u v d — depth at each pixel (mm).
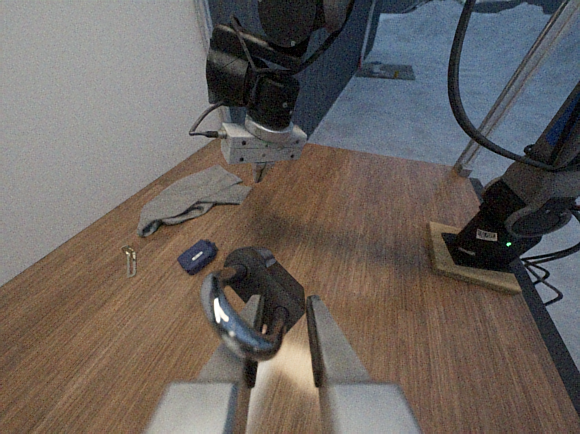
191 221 477
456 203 516
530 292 353
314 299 85
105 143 460
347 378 50
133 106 496
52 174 391
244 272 86
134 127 510
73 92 391
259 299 85
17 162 347
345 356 57
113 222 477
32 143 358
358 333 307
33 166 366
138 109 509
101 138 451
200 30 617
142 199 536
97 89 424
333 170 630
